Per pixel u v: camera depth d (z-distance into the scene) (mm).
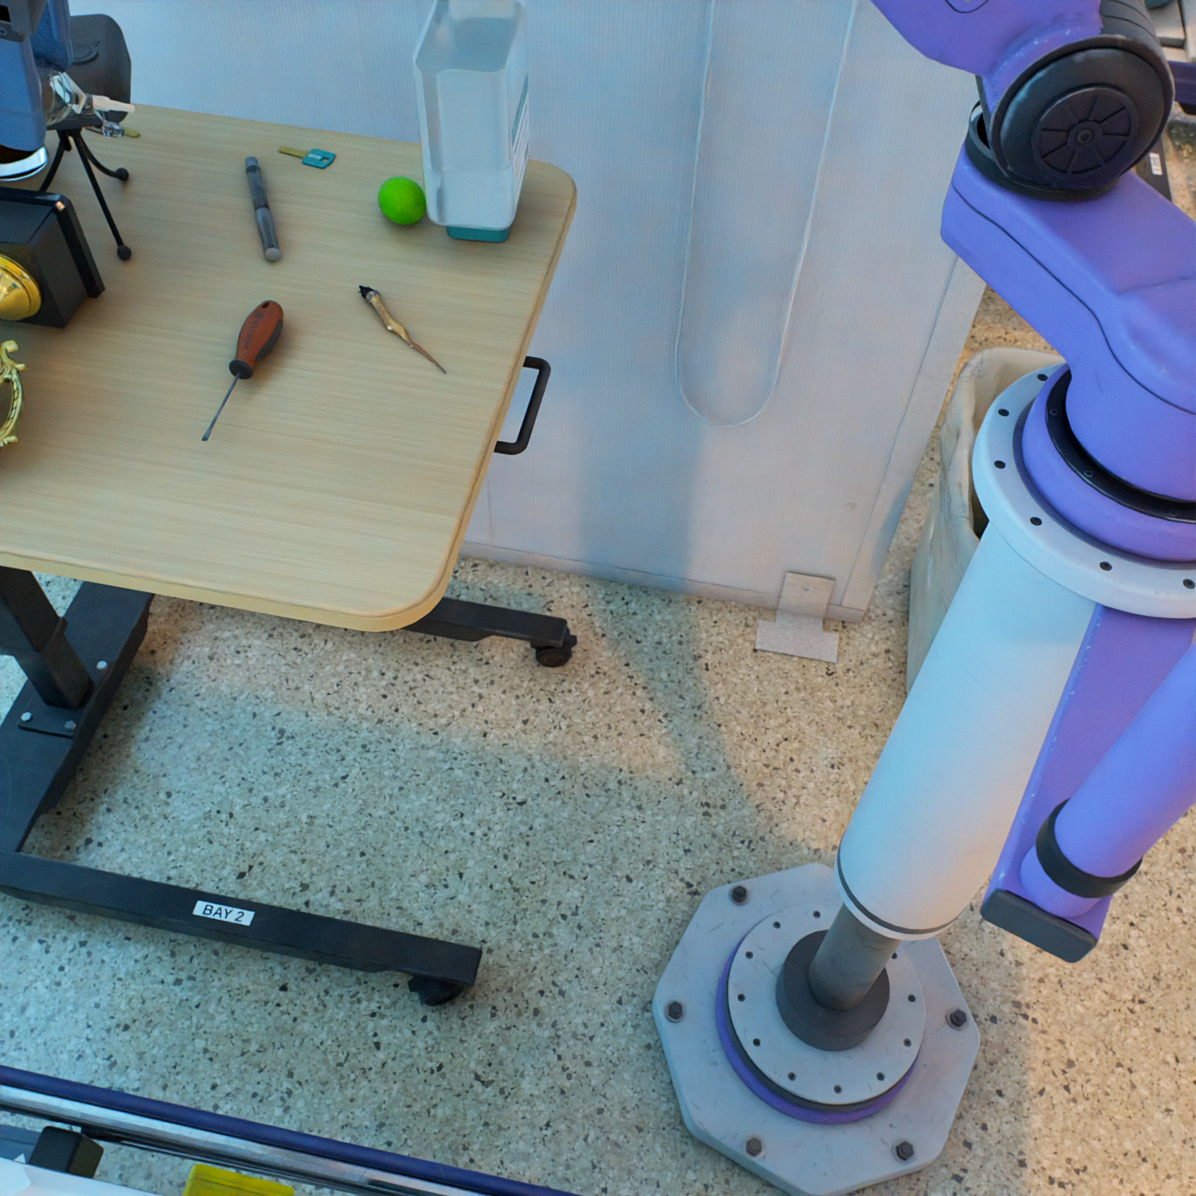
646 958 1431
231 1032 1365
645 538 1684
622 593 1761
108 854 1491
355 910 1457
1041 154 541
